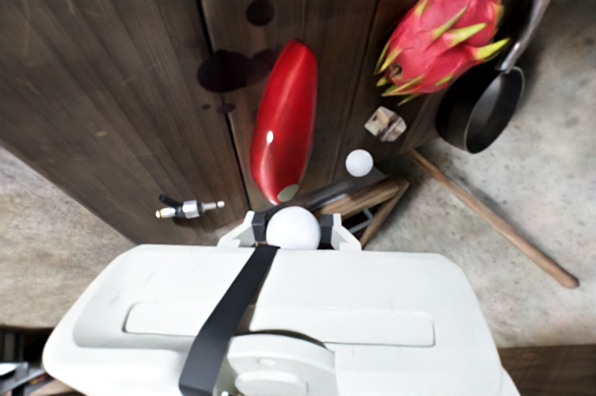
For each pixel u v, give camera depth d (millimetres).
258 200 369
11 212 970
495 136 411
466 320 107
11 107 152
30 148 173
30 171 891
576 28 333
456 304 113
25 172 886
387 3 225
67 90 159
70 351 91
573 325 481
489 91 405
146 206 268
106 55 155
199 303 116
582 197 395
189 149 240
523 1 319
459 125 358
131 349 89
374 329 107
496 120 414
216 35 177
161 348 90
